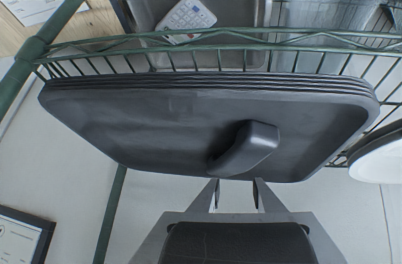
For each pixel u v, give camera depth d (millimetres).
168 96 195
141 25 486
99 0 376
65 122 286
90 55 217
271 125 250
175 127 295
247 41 549
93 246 439
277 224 55
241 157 268
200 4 460
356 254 350
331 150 257
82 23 430
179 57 594
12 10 399
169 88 187
